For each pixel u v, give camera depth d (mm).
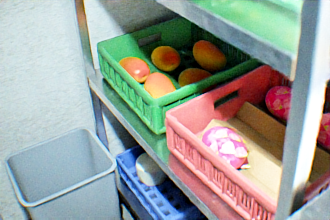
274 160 867
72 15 1234
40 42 1198
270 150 917
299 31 445
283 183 542
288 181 531
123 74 1073
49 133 1317
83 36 1215
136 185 1290
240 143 848
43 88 1252
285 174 533
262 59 515
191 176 872
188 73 1134
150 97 961
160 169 1361
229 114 1047
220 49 1325
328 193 538
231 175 737
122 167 1368
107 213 1215
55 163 1300
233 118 1035
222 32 574
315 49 432
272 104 997
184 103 935
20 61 1176
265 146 931
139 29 1404
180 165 905
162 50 1240
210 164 807
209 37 1368
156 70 1272
